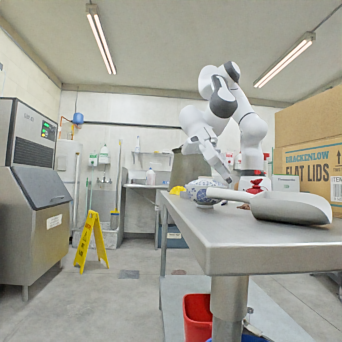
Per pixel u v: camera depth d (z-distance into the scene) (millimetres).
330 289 1857
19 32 2184
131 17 1991
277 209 367
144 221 3480
